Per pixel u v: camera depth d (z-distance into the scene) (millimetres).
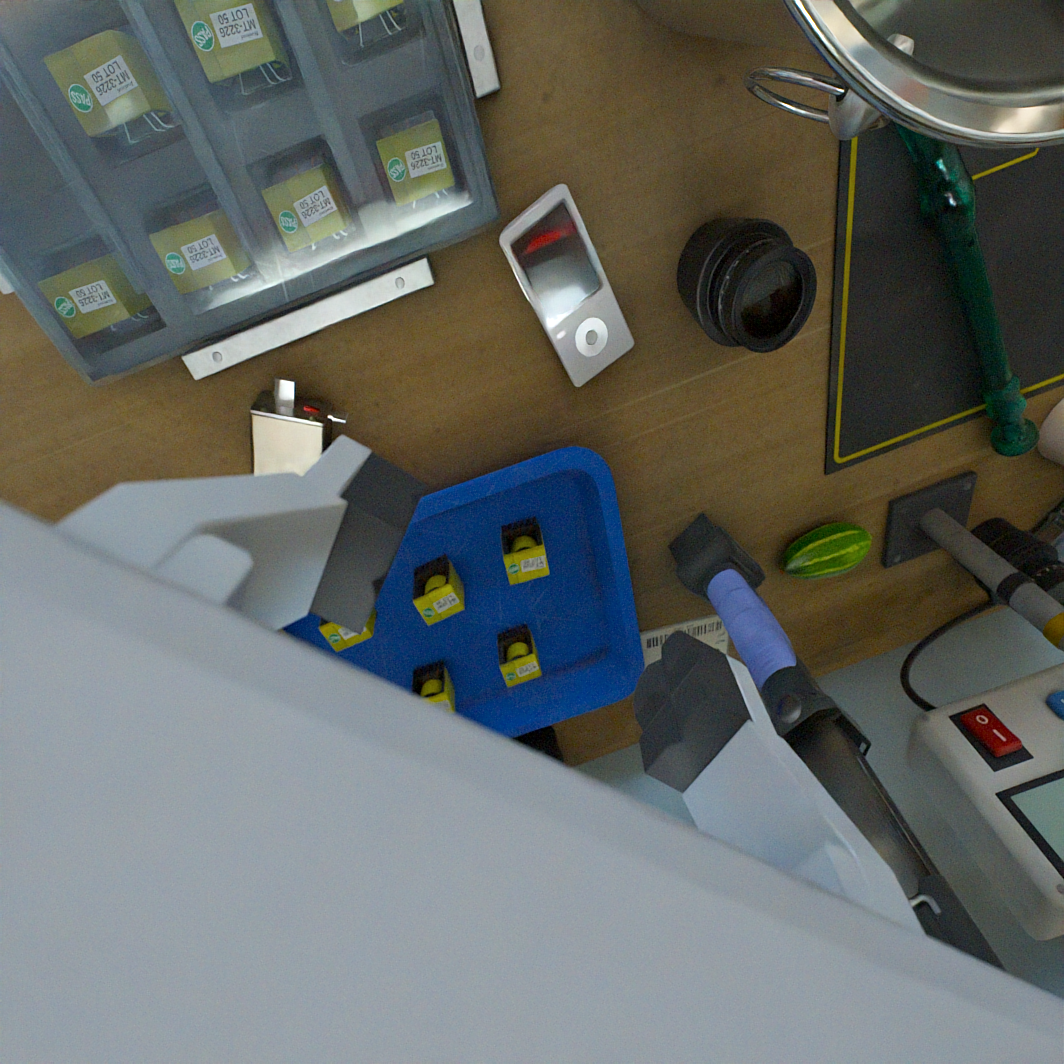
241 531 54
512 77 279
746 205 330
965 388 422
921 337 393
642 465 412
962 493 472
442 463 384
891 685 580
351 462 74
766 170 321
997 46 156
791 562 460
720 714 83
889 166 330
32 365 310
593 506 399
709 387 388
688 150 309
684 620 507
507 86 281
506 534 403
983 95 125
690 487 430
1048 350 417
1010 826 279
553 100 287
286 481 63
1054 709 308
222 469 360
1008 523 498
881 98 118
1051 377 431
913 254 360
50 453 336
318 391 344
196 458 353
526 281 319
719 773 85
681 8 216
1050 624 376
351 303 310
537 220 303
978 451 461
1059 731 303
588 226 321
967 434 449
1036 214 360
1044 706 314
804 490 451
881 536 494
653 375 376
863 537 446
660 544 455
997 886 295
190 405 335
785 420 413
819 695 310
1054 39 146
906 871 245
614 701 500
